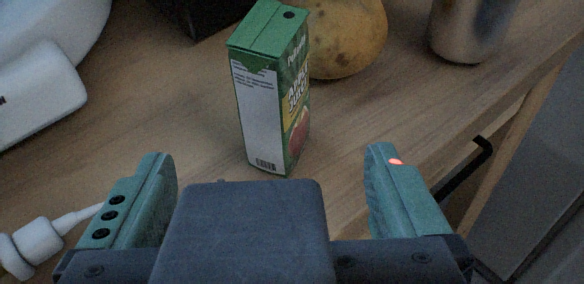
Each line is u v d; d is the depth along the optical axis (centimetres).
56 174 35.9
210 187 10.3
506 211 102.1
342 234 32.0
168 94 40.6
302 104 31.7
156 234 17.1
